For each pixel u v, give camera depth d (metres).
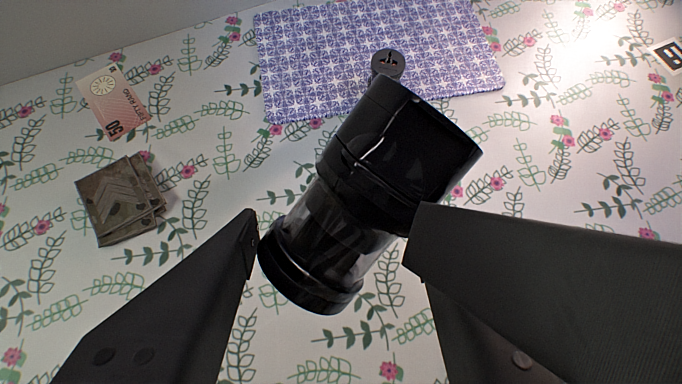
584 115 0.536
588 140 0.520
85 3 0.488
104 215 0.451
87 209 0.453
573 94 0.550
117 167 0.474
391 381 0.400
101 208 0.454
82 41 0.533
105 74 0.549
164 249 0.451
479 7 0.615
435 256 0.084
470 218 0.078
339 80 0.548
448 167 0.111
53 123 0.516
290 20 0.592
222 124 0.520
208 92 0.541
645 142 0.520
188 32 0.584
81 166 0.492
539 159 0.507
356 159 0.110
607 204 0.483
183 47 0.572
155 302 0.092
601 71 0.567
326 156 0.122
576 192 0.489
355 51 0.569
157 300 0.093
